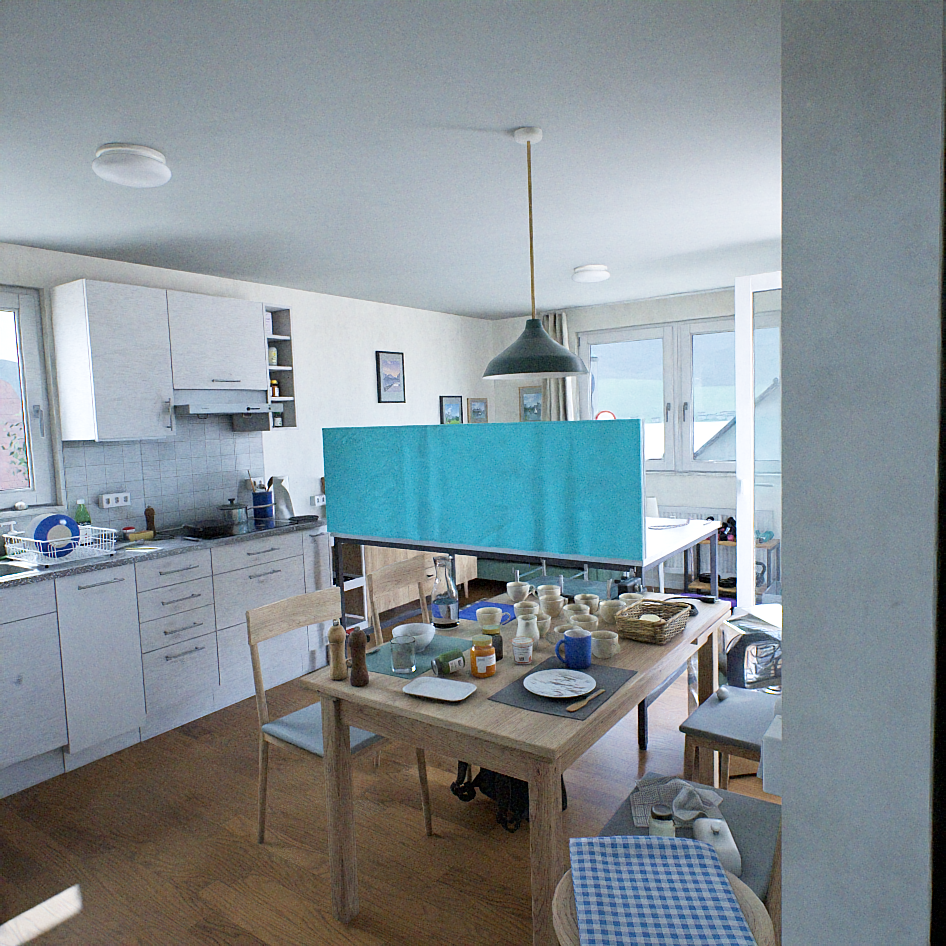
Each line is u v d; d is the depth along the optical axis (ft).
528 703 5.945
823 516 2.103
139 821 8.810
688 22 5.375
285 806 9.031
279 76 5.980
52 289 11.345
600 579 17.282
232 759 10.351
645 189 9.414
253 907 7.167
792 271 2.093
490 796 8.959
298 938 6.713
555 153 7.988
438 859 7.835
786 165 2.077
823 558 2.113
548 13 5.185
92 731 10.218
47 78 5.870
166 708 11.386
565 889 3.671
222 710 12.142
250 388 13.242
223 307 12.735
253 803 9.130
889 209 1.939
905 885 2.063
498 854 7.885
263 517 14.355
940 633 2.578
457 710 5.876
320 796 9.241
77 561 10.422
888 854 2.082
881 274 1.963
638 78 6.253
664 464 19.211
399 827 8.475
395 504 12.356
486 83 6.242
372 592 9.723
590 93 6.513
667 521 13.176
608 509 10.064
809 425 2.103
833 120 1.997
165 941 6.738
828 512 2.094
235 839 8.353
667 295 18.288
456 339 20.439
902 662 2.017
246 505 13.716
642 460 9.781
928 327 1.911
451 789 8.799
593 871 3.762
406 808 8.882
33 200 8.950
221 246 11.600
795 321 2.100
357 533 12.941
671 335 18.786
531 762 5.425
